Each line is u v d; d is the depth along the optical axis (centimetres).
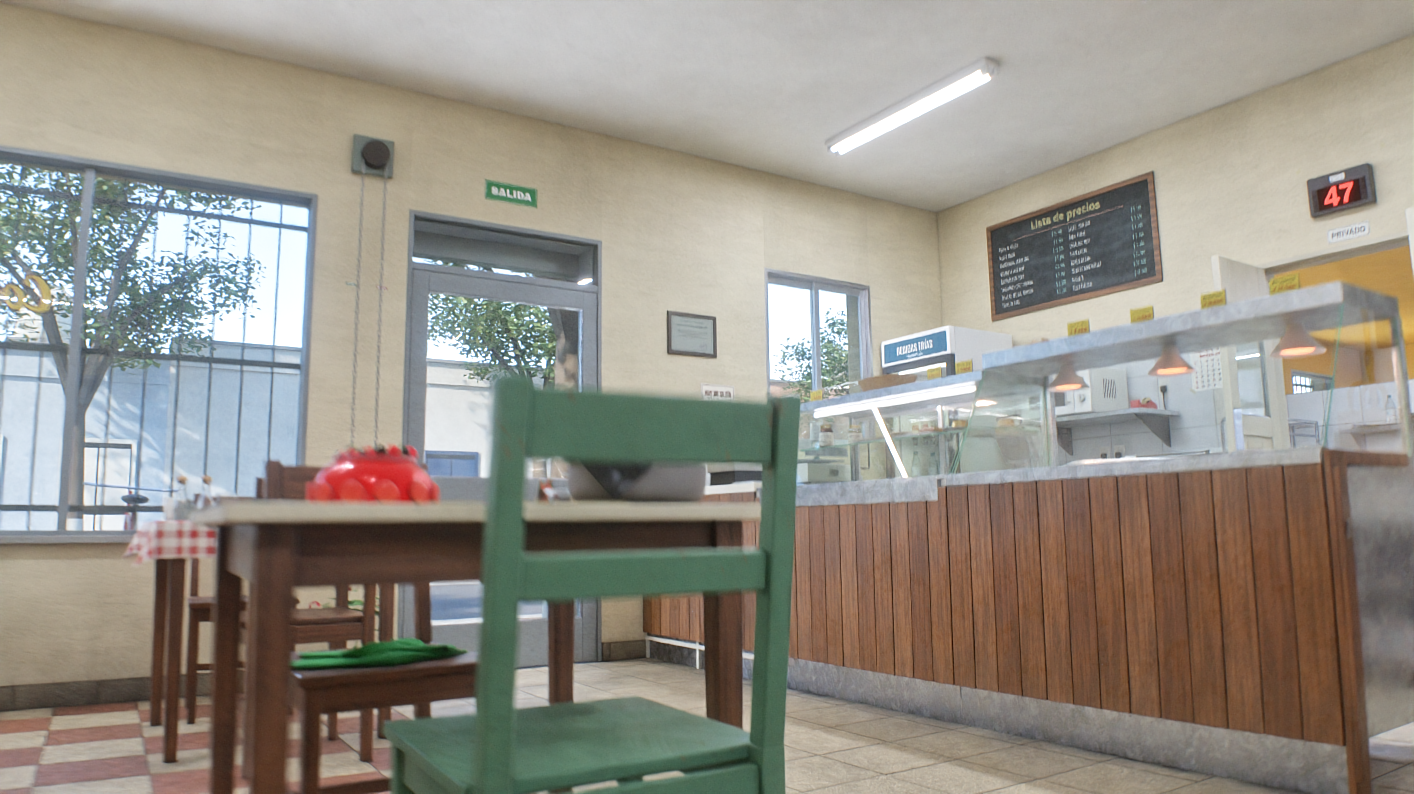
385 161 468.8
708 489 477.9
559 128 535.9
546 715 134.6
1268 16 423.8
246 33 428.9
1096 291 578.4
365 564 123.1
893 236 671.3
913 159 596.4
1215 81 489.2
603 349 534.4
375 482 156.5
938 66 473.8
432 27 429.2
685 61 466.3
